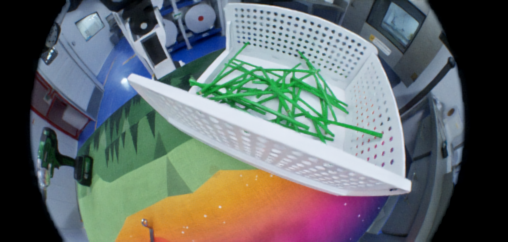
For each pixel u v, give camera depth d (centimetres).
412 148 55.8
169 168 24.5
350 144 21.3
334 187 17.5
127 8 21.7
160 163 24.9
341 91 31.2
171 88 10.4
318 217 19.0
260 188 22.7
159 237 17.0
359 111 21.0
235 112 9.0
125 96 138.0
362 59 20.5
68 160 12.3
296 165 14.6
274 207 20.9
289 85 27.7
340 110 28.4
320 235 17.1
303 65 32.2
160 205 20.6
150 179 23.1
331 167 10.4
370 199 18.5
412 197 13.3
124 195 20.5
